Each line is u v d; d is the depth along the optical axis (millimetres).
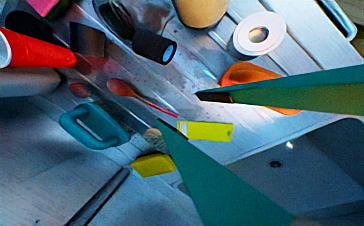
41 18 253
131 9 220
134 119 311
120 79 259
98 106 273
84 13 235
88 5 231
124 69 264
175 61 245
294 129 259
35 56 201
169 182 378
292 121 253
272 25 167
